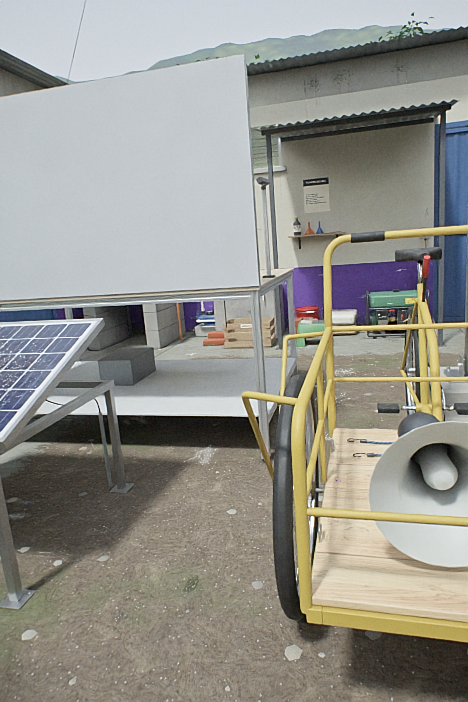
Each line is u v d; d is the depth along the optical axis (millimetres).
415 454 1096
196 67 1962
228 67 1933
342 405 3008
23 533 1868
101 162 2145
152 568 1601
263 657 1224
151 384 2963
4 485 2280
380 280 5414
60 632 1358
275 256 4530
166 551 1686
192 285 2174
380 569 982
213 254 2120
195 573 1560
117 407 2569
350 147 5184
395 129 5041
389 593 914
